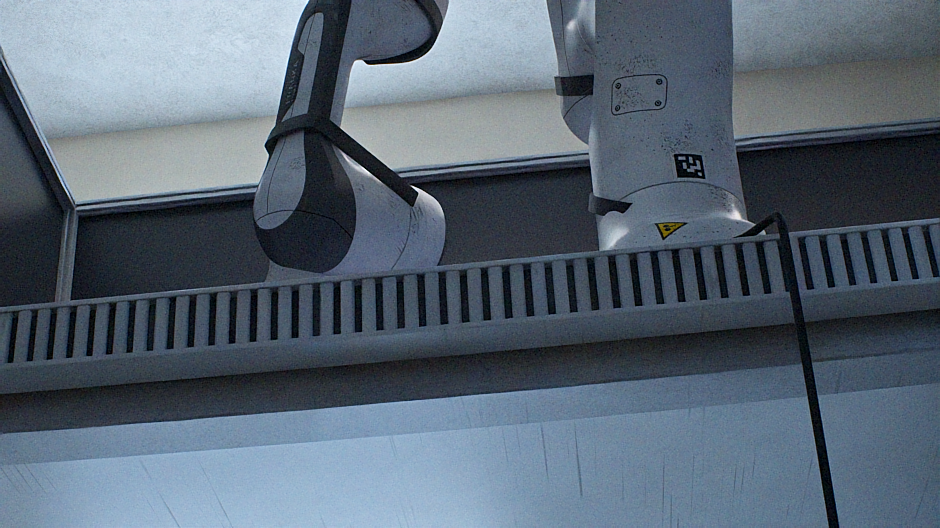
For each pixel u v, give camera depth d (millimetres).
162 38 3293
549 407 988
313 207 1332
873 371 970
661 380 967
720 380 970
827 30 3351
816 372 968
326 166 1343
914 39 3382
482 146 3412
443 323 956
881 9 3301
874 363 962
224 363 970
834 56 3421
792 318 955
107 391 998
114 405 992
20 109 2468
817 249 951
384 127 3465
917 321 963
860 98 3384
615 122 1208
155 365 969
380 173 1388
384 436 1105
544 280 961
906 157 2585
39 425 990
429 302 961
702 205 1145
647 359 970
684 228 1052
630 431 1115
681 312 944
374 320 959
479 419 997
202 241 2645
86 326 979
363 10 1427
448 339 958
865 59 3432
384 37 1443
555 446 1128
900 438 1145
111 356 963
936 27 3351
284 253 1351
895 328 962
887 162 2584
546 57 3394
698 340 973
